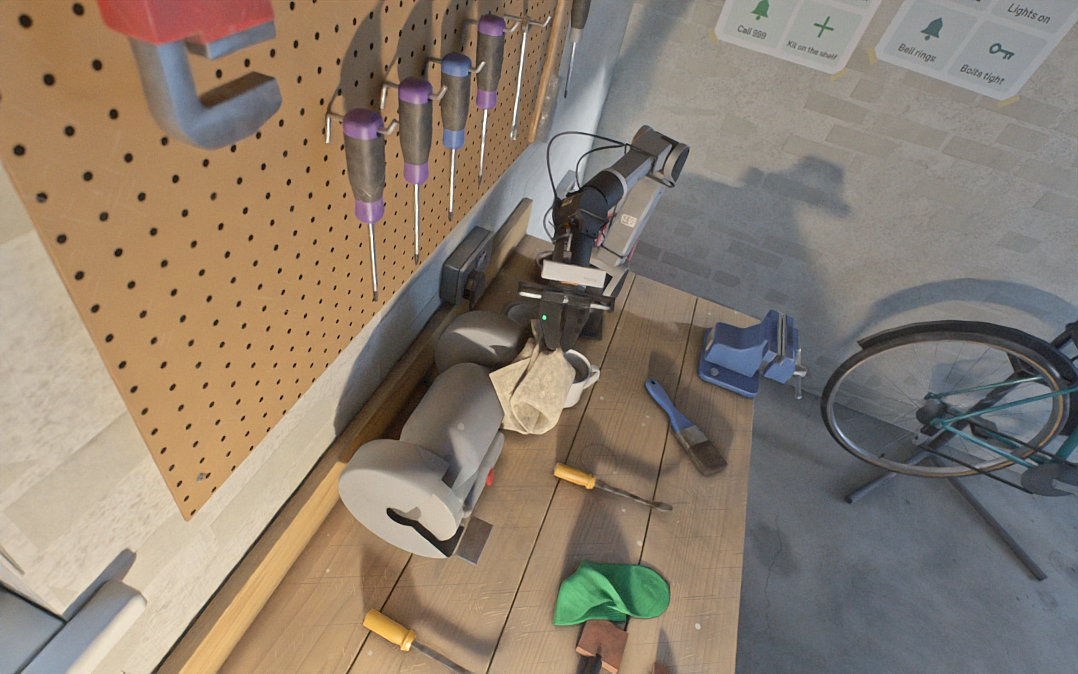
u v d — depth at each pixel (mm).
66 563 417
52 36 256
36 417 348
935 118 1749
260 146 410
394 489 682
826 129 1873
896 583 1941
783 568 1903
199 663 622
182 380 426
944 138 1773
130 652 537
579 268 793
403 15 525
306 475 773
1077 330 1857
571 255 839
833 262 2144
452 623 762
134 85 301
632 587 840
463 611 775
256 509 671
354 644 723
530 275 1335
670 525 929
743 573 1864
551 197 1767
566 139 1640
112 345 352
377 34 497
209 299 420
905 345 1783
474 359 911
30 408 342
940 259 2001
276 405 575
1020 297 1986
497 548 847
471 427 783
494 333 862
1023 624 1918
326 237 544
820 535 2023
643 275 2479
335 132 493
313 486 759
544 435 1012
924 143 1800
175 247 370
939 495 2259
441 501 691
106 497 430
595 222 849
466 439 769
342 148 512
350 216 573
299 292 535
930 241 1976
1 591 442
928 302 2111
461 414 784
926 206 1911
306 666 697
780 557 1931
